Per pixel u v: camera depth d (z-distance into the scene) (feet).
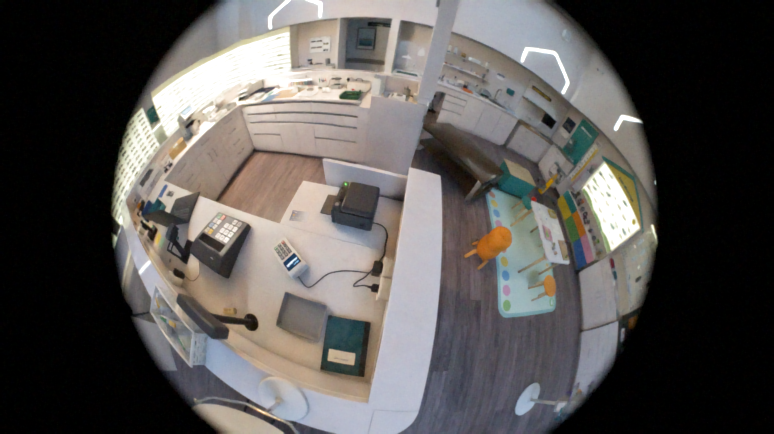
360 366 1.413
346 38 7.730
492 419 2.119
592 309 3.408
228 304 1.478
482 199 7.312
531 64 5.360
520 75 7.037
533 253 6.063
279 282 1.829
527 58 5.163
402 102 4.173
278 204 5.771
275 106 5.023
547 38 3.038
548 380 2.572
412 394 0.858
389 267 1.802
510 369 3.318
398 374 0.961
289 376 0.945
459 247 5.808
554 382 2.378
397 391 0.871
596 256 4.466
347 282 1.988
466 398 2.868
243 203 5.545
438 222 1.769
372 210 2.065
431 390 3.119
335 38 7.611
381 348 1.075
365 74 5.219
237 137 5.515
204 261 1.423
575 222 6.424
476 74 8.122
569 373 2.338
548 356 3.314
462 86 9.033
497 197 7.587
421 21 5.534
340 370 1.352
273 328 1.501
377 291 1.730
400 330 1.171
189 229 1.827
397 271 1.441
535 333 4.027
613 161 3.462
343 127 5.730
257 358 0.985
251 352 1.037
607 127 2.986
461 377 3.342
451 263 5.443
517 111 9.444
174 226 1.286
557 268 5.751
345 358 1.444
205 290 1.446
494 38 5.090
